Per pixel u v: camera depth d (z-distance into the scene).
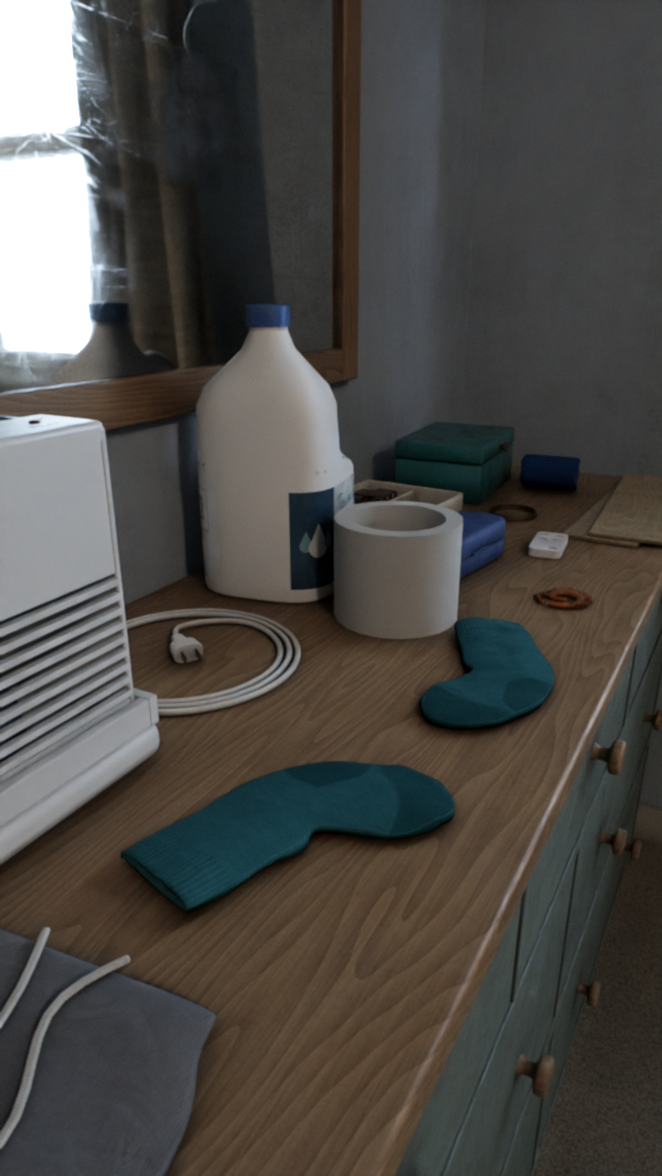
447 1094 0.452
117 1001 0.342
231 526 0.785
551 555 0.933
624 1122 1.142
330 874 0.434
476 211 1.477
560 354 1.487
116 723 0.492
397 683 0.642
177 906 0.411
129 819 0.478
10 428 0.423
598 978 1.379
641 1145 1.111
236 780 0.516
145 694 0.523
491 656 0.662
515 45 1.357
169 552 0.875
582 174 1.371
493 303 1.517
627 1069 1.219
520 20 1.341
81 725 0.476
